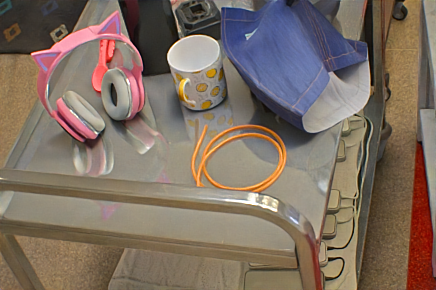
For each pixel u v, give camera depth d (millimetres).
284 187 1133
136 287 1680
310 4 1193
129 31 1259
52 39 2625
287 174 1147
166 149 1215
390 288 1843
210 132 1224
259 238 1082
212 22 1335
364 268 1888
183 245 1111
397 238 1929
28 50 2606
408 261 1882
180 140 1223
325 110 1211
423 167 2057
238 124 1226
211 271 1689
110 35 1157
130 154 1220
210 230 1103
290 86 1137
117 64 1362
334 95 1216
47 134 1276
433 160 1888
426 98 1983
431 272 1854
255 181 1148
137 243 1135
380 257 1901
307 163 1155
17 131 2375
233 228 1099
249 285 1631
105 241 1151
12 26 2708
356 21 1340
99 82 1324
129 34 1265
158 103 1284
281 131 1203
